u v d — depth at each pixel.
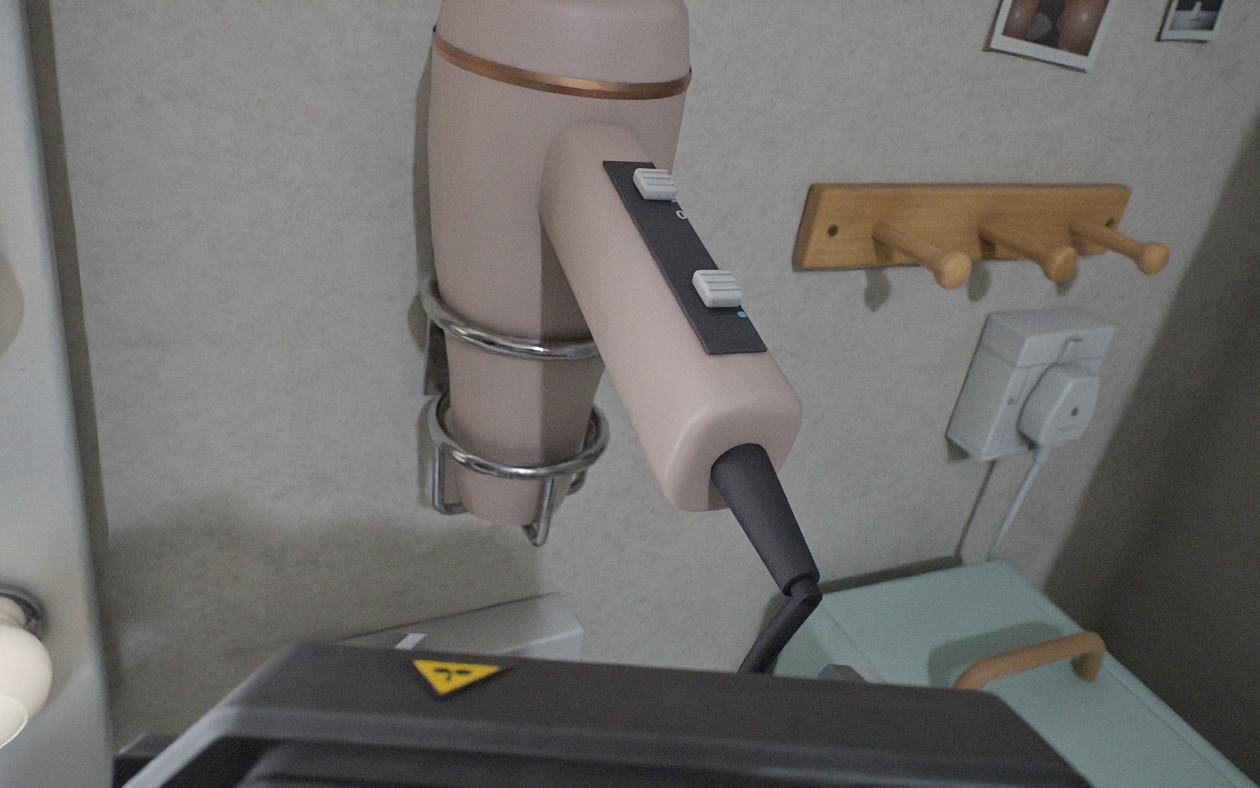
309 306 0.396
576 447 0.386
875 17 0.460
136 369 0.375
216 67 0.338
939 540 0.714
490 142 0.298
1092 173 0.593
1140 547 0.880
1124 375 0.725
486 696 0.107
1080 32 0.525
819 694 0.116
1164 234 0.661
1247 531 0.795
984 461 0.691
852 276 0.537
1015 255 0.573
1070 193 0.570
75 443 0.344
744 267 0.497
